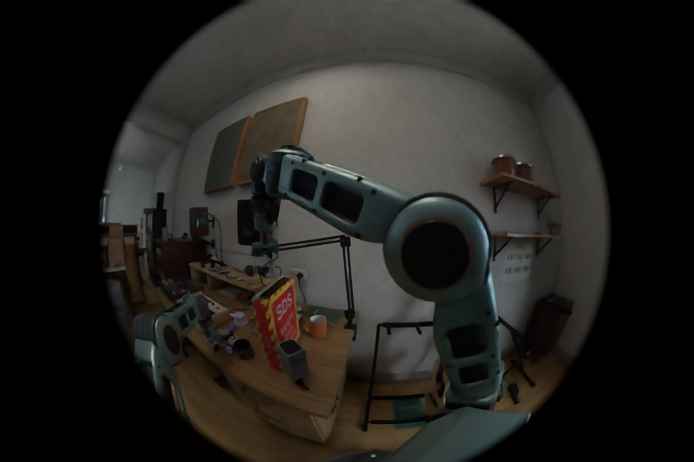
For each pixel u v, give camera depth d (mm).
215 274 809
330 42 705
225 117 1166
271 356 366
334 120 965
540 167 693
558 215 649
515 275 776
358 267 948
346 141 953
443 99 844
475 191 837
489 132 794
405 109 893
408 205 123
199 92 709
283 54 753
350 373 946
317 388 326
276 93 1050
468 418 55
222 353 342
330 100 970
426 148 882
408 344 902
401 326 788
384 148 920
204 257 1119
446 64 772
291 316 547
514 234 567
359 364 951
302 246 701
